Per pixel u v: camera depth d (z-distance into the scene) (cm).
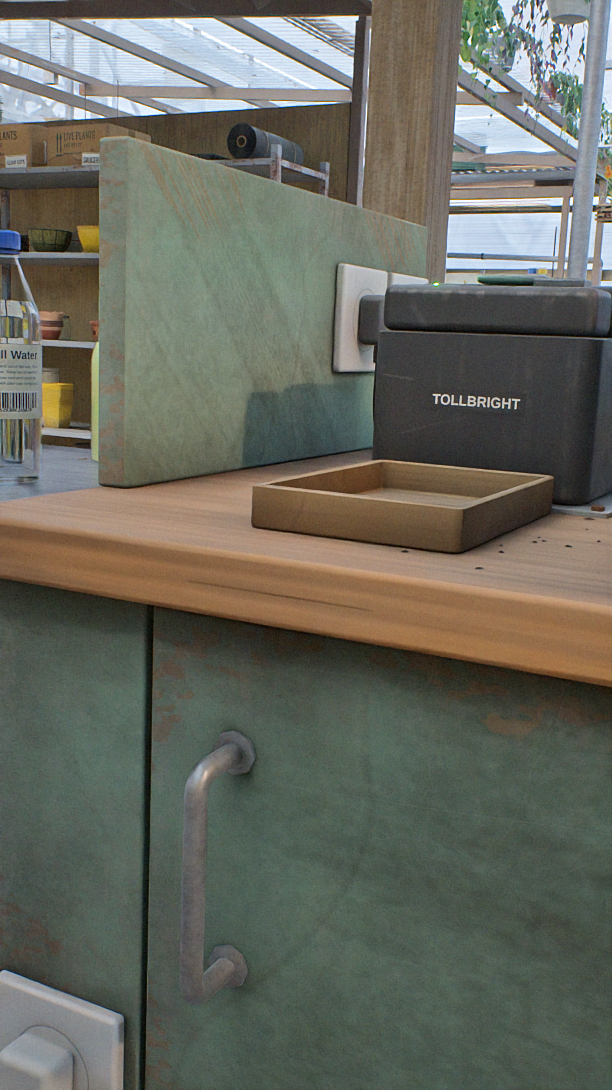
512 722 44.9
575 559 49.0
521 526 57.5
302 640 49.0
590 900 44.5
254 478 72.4
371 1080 50.7
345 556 47.4
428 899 47.9
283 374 80.1
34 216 543.2
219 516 56.5
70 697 55.8
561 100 732.7
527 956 46.1
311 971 51.3
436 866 47.5
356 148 460.0
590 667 41.0
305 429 84.3
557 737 44.1
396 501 49.7
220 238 70.5
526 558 48.8
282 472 76.3
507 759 45.3
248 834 51.9
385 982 49.5
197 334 69.5
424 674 46.4
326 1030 51.4
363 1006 50.3
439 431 66.3
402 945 48.9
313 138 469.0
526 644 42.1
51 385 498.6
